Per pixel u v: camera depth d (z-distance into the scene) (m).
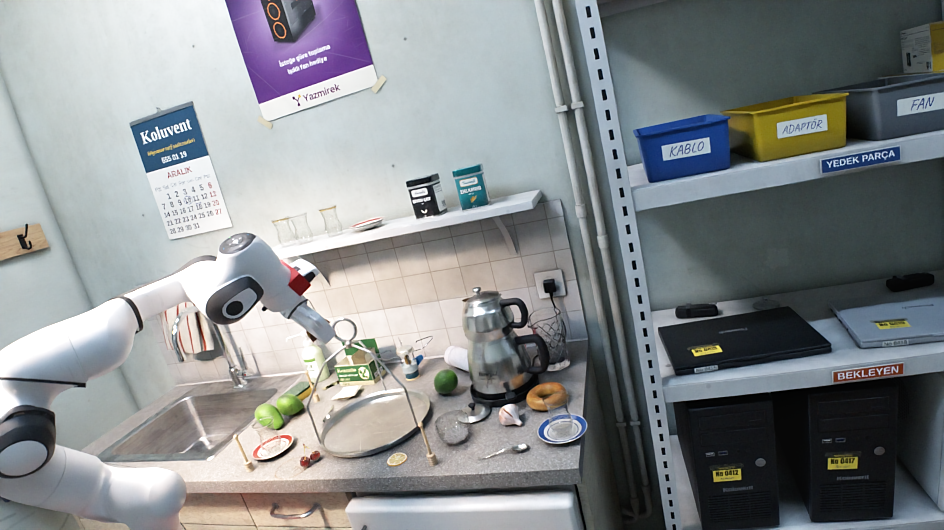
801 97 1.089
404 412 1.381
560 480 1.018
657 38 1.282
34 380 0.719
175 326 1.624
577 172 1.400
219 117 1.627
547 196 1.472
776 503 1.131
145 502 0.920
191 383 2.009
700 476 1.146
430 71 1.435
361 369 1.608
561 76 1.363
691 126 0.949
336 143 1.565
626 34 1.296
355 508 1.151
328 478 1.162
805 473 1.145
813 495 1.112
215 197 1.718
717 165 0.967
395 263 1.636
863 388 1.012
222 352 1.919
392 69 1.457
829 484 1.093
